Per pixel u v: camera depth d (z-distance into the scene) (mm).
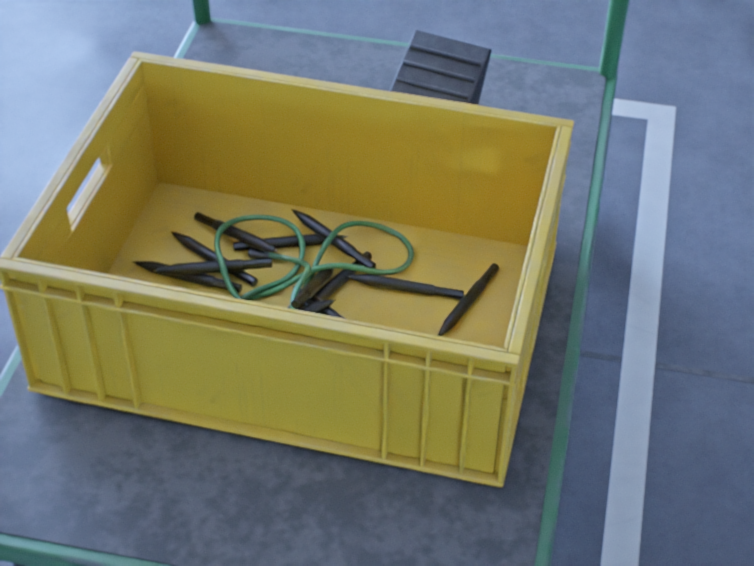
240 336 1253
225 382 1307
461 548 1258
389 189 1528
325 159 1520
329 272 1476
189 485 1306
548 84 1779
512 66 1807
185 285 1485
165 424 1360
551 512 1291
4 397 1383
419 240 1541
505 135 1434
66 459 1327
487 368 1201
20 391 1389
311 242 1524
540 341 1448
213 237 1541
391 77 1786
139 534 1265
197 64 1480
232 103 1495
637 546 1498
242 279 1482
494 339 1432
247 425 1343
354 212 1566
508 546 1260
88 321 1284
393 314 1457
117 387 1356
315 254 1523
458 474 1302
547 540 1268
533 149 1438
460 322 1450
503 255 1525
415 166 1495
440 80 1592
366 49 1831
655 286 1793
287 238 1522
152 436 1349
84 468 1319
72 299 1258
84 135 1389
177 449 1338
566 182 1637
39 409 1372
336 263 1469
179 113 1525
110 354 1321
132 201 1534
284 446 1342
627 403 1647
